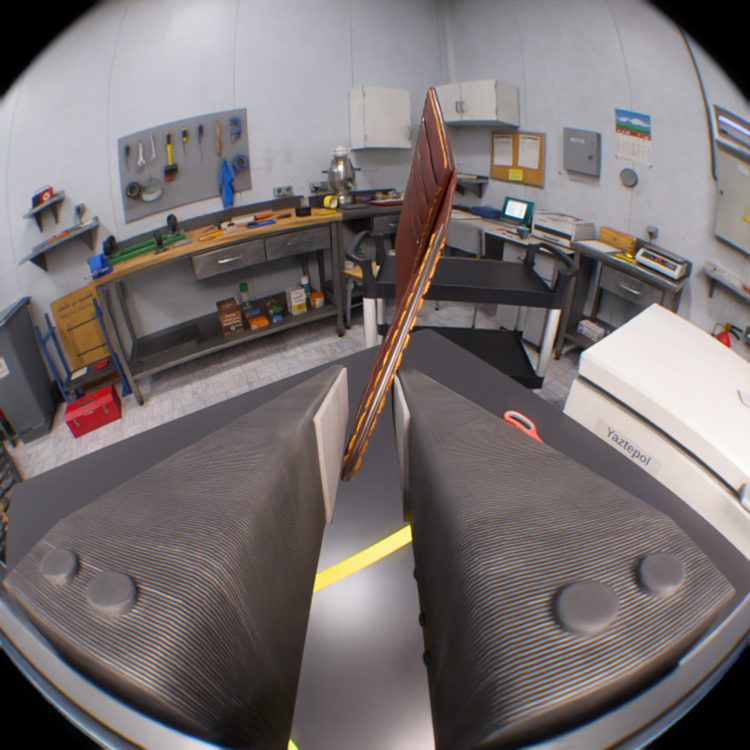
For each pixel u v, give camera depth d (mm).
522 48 1697
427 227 157
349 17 1717
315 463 58
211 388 2092
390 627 337
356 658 302
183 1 934
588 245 1717
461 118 2368
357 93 2095
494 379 749
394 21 1884
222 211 2228
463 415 53
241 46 1535
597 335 1983
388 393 721
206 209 2171
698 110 784
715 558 281
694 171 1132
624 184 1704
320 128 2274
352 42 1902
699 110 775
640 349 672
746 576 200
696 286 1491
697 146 993
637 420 584
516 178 2513
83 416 1642
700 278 1440
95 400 1707
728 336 1281
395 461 569
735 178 773
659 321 811
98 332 2003
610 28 888
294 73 1891
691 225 1357
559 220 1963
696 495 445
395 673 284
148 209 1904
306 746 190
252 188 2278
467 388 726
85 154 1371
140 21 859
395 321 113
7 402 1319
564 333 2120
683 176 1238
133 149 1592
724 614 174
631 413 595
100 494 475
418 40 2102
